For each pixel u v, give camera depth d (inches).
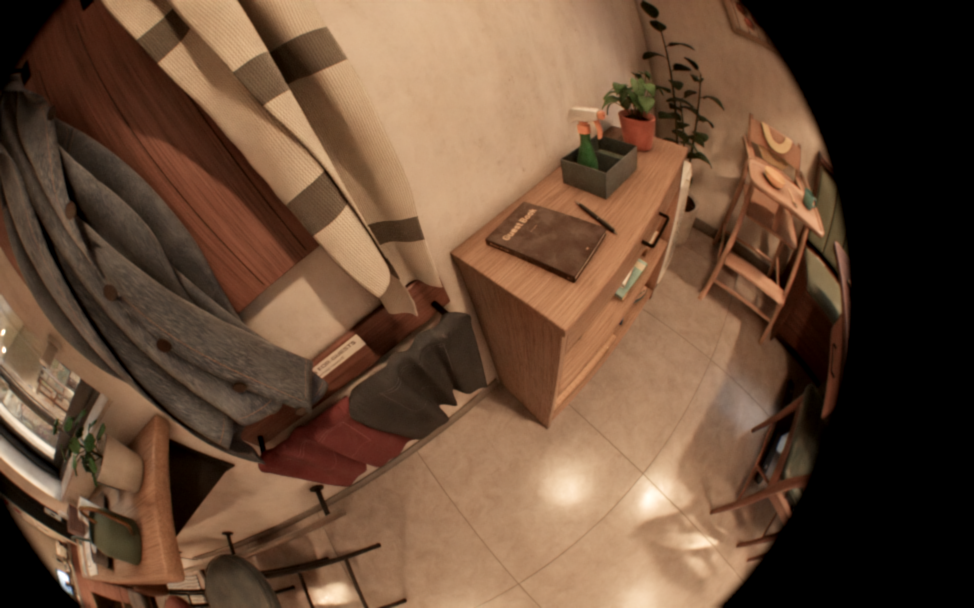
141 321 7.52
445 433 42.66
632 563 14.85
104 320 7.28
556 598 16.86
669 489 19.29
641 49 22.60
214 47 5.75
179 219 11.89
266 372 12.75
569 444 32.65
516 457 35.20
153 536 7.98
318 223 11.84
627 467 25.64
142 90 7.08
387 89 14.55
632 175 19.93
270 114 8.19
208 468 20.67
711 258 34.29
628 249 15.90
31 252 3.58
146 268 9.28
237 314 16.33
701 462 18.12
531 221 21.08
